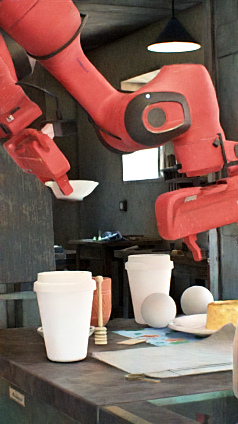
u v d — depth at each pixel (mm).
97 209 7748
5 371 1353
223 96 3778
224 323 1497
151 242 6507
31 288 7031
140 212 6957
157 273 1675
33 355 1373
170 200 1467
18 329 1666
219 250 3905
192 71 1468
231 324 1423
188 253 5676
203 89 1472
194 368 1212
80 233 8131
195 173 1496
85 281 1302
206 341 1411
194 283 5937
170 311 1604
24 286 7008
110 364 1281
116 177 7358
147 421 932
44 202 2810
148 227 6834
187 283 6285
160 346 1390
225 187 1507
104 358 1318
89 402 1042
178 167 1495
